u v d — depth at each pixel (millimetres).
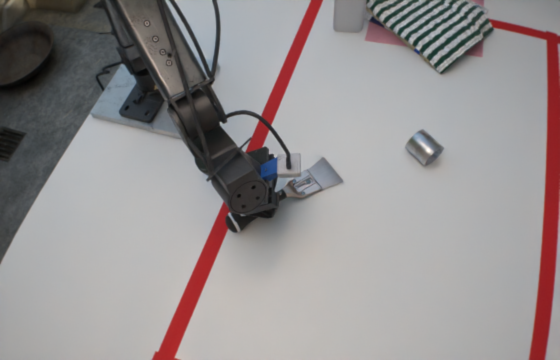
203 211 823
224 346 703
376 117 911
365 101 933
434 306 718
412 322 707
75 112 1888
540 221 780
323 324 713
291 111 930
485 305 714
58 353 706
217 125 601
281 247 781
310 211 812
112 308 742
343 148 878
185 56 571
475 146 864
